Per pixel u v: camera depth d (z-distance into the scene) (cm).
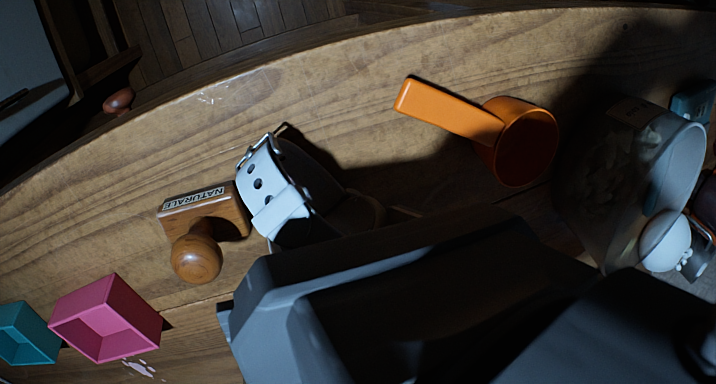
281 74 16.6
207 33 85.1
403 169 22.0
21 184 14.4
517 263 8.9
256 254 22.7
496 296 7.5
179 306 23.9
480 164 23.5
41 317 20.4
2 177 42.2
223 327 9.6
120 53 67.0
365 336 6.8
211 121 16.9
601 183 25.7
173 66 87.2
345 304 8.0
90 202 16.9
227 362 29.5
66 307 18.5
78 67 59.0
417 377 5.5
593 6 18.6
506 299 7.2
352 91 18.2
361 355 6.2
